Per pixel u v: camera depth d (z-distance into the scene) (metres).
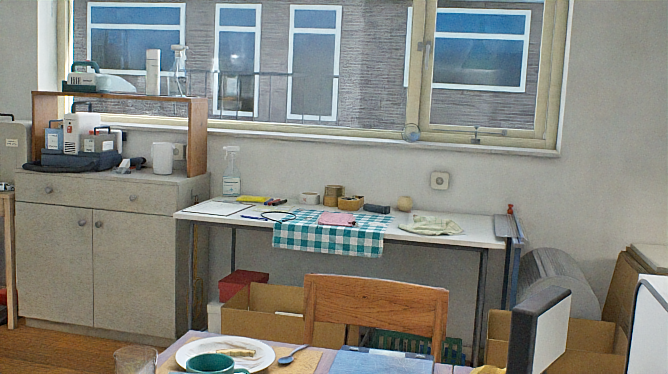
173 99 3.170
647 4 2.889
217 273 3.523
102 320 3.259
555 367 2.202
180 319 3.225
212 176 3.457
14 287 3.348
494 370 1.279
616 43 2.939
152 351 3.192
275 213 2.936
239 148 3.404
